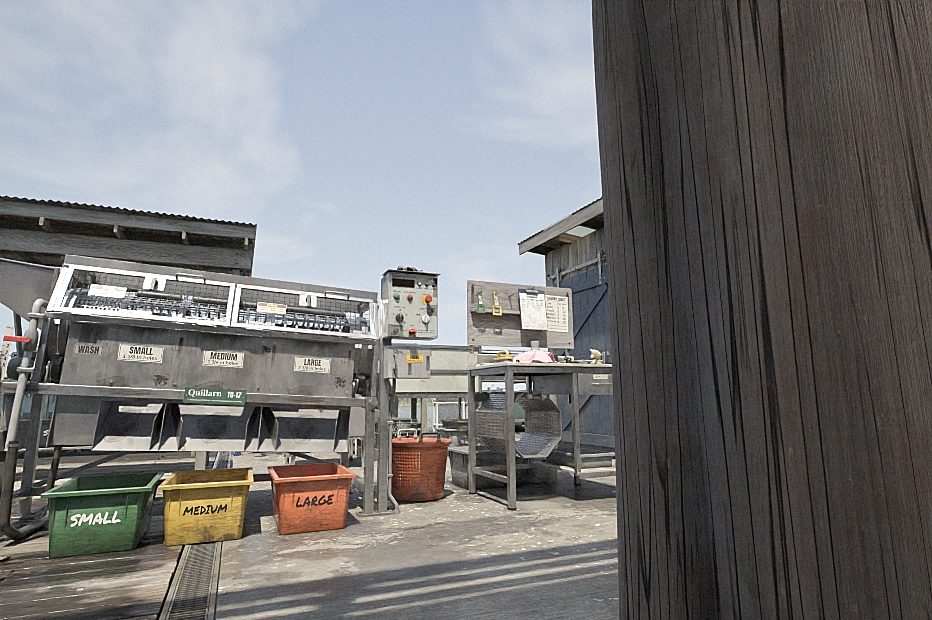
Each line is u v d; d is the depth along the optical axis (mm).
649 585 319
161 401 2783
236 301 3024
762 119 292
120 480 2772
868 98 272
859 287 261
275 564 2128
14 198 5603
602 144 392
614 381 366
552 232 6477
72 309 2655
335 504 2694
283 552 2288
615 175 372
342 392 3152
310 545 2393
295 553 2277
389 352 3096
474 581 1911
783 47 294
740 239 289
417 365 3149
